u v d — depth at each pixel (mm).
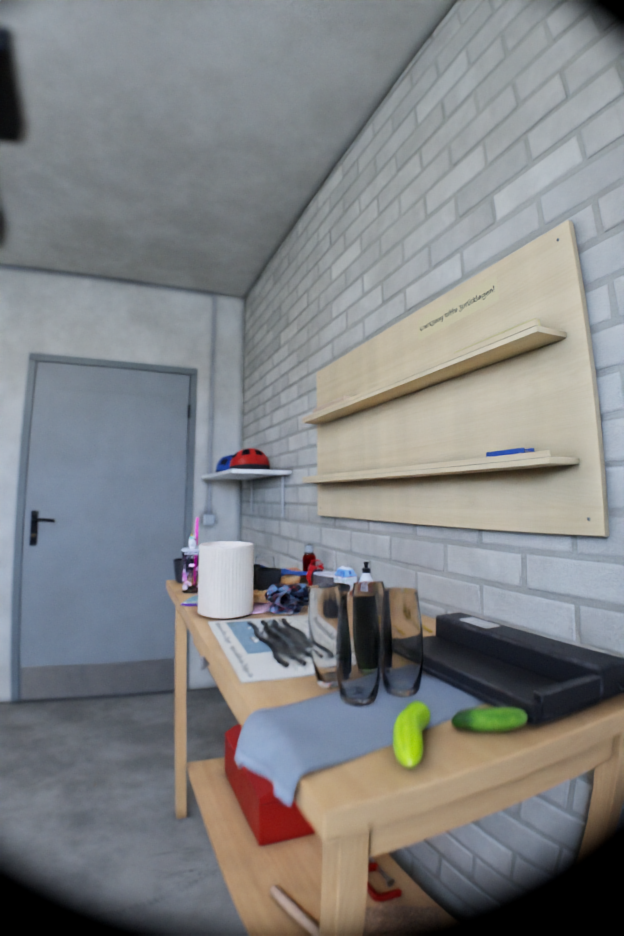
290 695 702
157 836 1417
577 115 820
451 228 1203
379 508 1427
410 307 1362
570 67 825
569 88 834
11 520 2559
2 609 2470
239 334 3218
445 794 461
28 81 1430
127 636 2673
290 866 1075
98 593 2655
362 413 1560
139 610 2719
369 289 1606
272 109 1620
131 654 2664
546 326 883
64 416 2734
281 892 949
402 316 1405
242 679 759
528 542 917
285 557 2217
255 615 1207
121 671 2628
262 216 2302
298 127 1709
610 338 769
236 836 1199
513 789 541
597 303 796
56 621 2551
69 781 1705
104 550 2703
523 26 934
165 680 2706
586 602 782
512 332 864
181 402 2994
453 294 1155
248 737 580
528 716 565
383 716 619
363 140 1690
